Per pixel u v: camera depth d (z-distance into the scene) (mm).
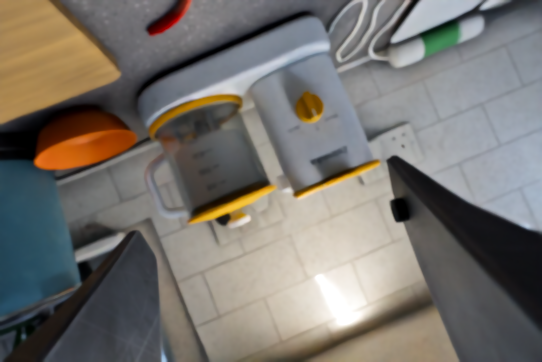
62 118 400
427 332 607
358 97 720
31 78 300
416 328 634
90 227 696
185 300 693
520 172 720
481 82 727
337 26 503
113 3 277
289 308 697
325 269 702
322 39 415
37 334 67
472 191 716
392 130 709
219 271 697
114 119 431
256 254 700
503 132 723
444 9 570
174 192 703
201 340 690
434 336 587
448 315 70
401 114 720
